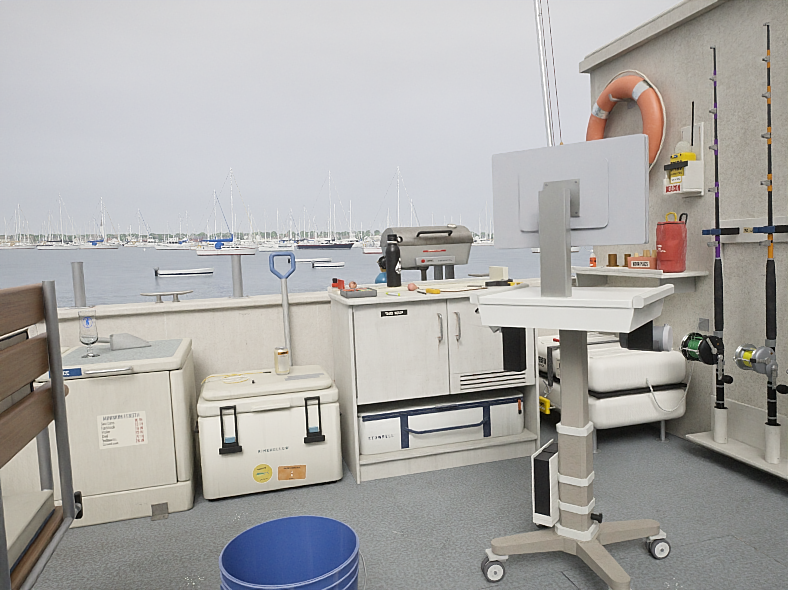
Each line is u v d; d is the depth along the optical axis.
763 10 2.318
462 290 2.625
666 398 2.725
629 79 2.970
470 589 1.710
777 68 2.275
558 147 1.653
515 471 2.570
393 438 2.590
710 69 2.589
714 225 2.599
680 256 2.657
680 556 1.837
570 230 1.601
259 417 2.393
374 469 2.544
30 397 1.046
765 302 2.393
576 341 1.704
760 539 1.918
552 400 3.003
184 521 2.224
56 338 1.133
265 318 3.021
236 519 2.222
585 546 1.699
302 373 2.621
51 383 1.137
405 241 3.075
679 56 2.760
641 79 2.916
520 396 2.749
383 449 2.581
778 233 2.296
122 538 2.110
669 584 1.693
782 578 1.698
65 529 1.114
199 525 2.186
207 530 2.144
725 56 2.507
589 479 1.739
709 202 2.641
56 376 1.135
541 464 1.753
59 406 1.140
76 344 2.787
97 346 2.632
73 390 2.170
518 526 2.074
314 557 1.417
